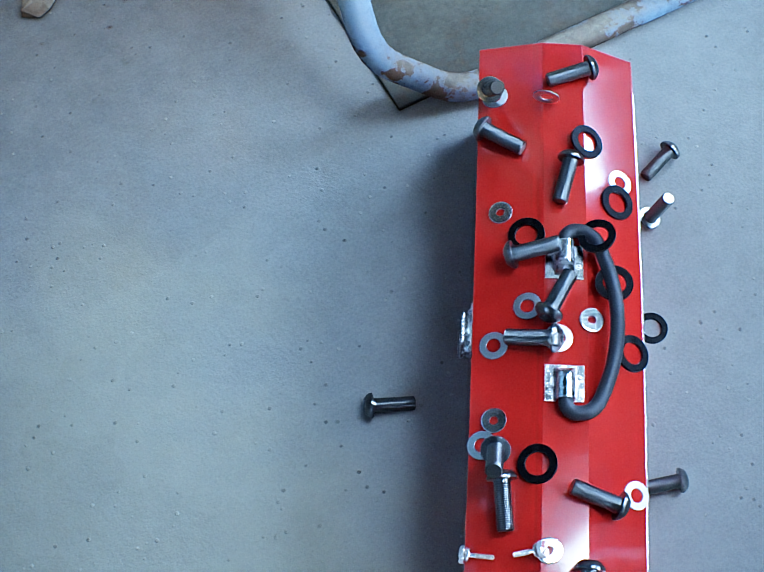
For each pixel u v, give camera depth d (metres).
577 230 0.808
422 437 0.903
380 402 0.899
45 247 0.973
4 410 0.912
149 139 1.017
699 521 0.873
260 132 1.019
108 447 0.900
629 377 0.789
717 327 0.940
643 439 0.776
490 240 0.830
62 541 0.868
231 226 0.981
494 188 0.847
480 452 0.755
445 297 0.952
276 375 0.925
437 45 1.051
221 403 0.915
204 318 0.945
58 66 1.052
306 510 0.879
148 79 1.044
